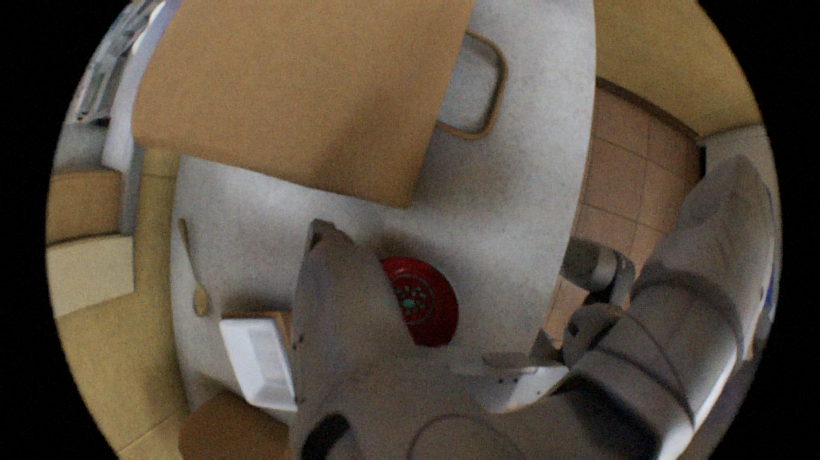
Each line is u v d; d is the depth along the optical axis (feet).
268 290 0.958
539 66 0.738
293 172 0.430
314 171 0.444
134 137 0.294
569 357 1.310
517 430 0.191
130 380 0.727
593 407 0.203
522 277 0.814
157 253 0.976
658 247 0.238
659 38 1.529
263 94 0.344
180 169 0.994
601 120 3.266
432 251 0.849
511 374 0.341
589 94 0.720
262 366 0.918
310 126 0.395
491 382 0.334
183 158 0.986
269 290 0.957
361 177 0.542
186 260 1.029
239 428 0.873
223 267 0.988
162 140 0.316
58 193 0.238
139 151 0.686
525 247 0.804
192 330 1.071
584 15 0.677
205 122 0.325
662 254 0.217
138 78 0.629
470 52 0.768
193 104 0.307
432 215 0.839
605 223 3.409
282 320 0.824
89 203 0.495
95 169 0.542
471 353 0.382
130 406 0.660
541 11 0.707
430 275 0.811
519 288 0.818
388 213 0.859
